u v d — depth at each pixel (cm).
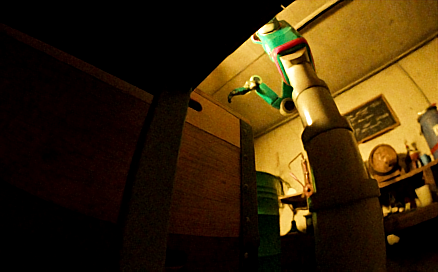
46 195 17.7
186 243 30.4
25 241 12.1
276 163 262.1
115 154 28.8
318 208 26.6
